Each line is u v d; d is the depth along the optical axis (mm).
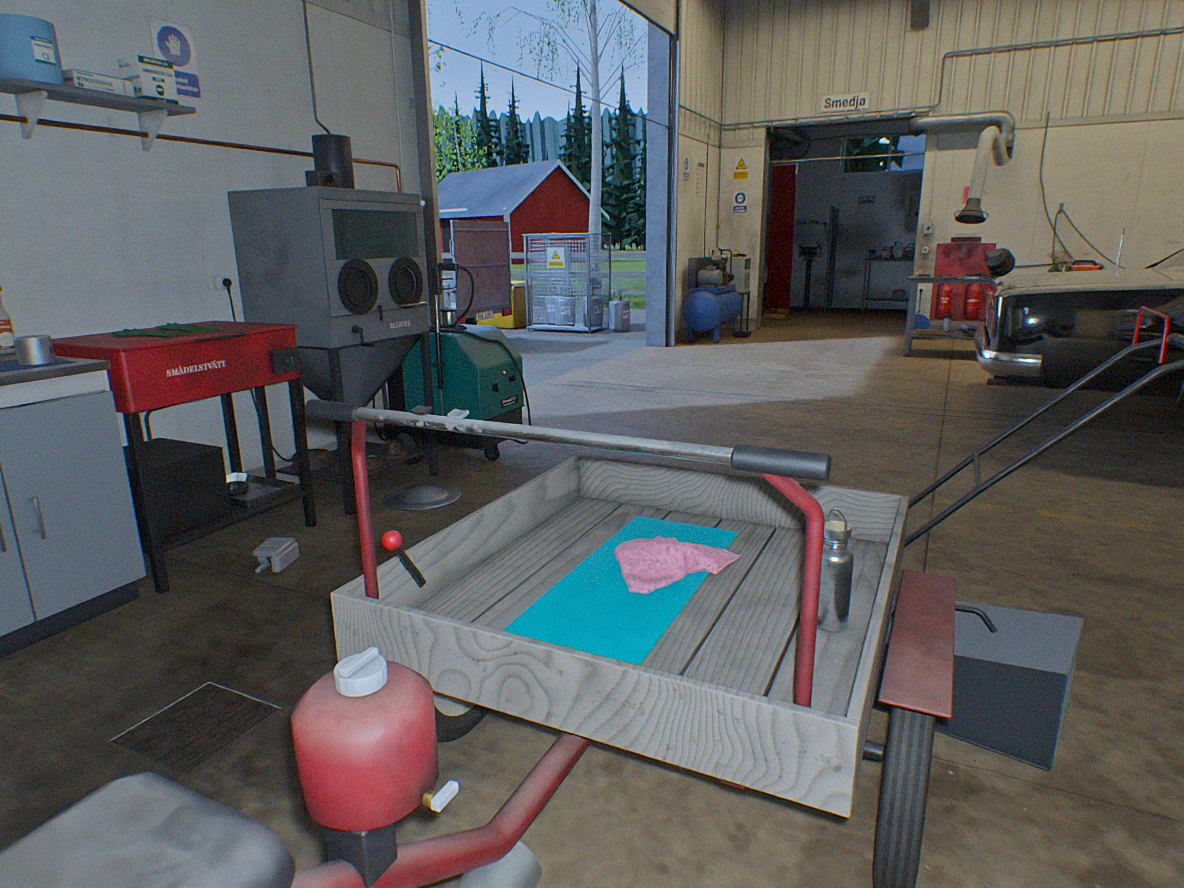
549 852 1600
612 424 5299
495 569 1811
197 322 3367
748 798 1747
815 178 13473
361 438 1284
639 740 1176
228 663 2337
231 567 3032
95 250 3004
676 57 8259
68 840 587
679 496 2176
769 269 12134
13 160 2715
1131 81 8128
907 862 1287
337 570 2992
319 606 2697
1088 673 2226
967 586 2787
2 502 2275
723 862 1568
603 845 1616
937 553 3079
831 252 13135
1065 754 1880
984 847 1598
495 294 8972
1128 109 8196
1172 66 7964
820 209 13562
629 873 1544
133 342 2699
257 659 2358
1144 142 8204
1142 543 3152
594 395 6295
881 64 9125
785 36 9517
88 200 2960
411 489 3805
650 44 8251
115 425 2560
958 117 8710
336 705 776
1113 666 2260
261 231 3406
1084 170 8498
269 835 602
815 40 9394
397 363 3939
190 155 3325
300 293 3392
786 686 1324
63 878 551
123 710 2108
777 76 9687
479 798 1757
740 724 1087
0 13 2633
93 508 2523
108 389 2548
